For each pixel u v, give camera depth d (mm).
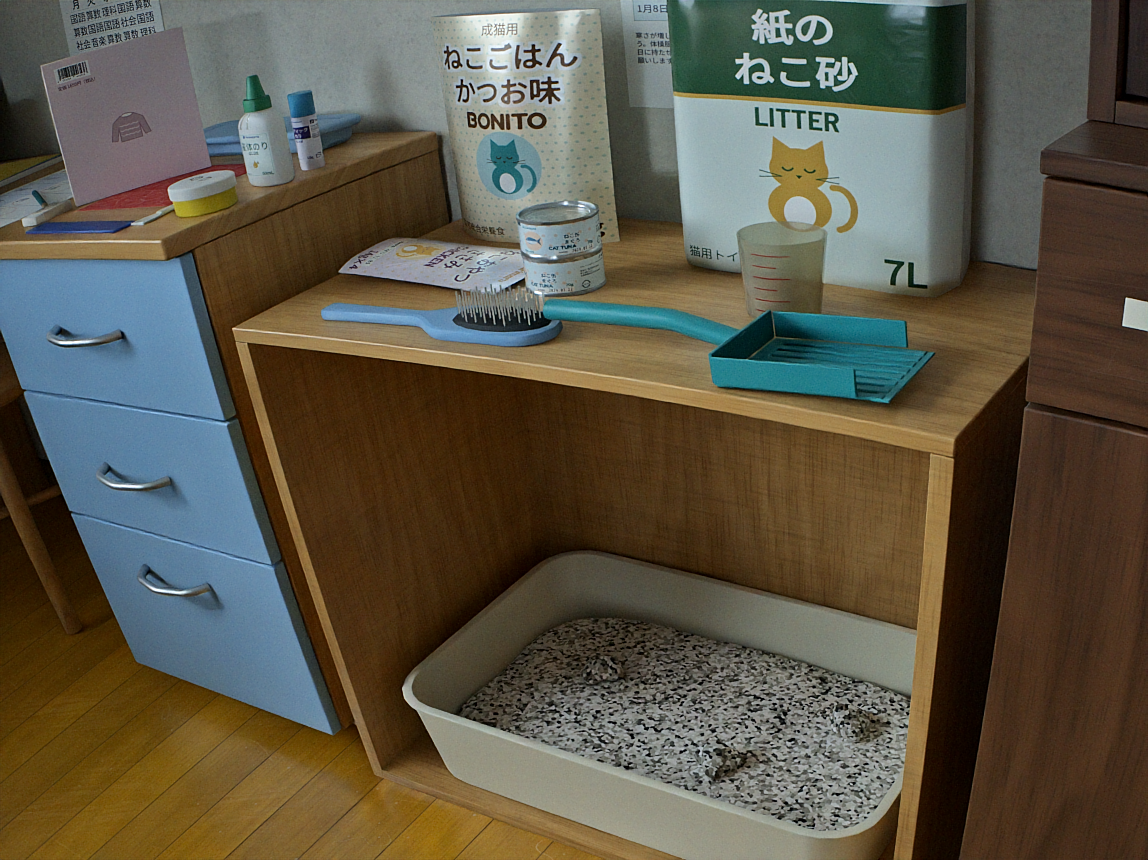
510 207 1055
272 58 1162
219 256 986
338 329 945
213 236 965
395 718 1380
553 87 950
